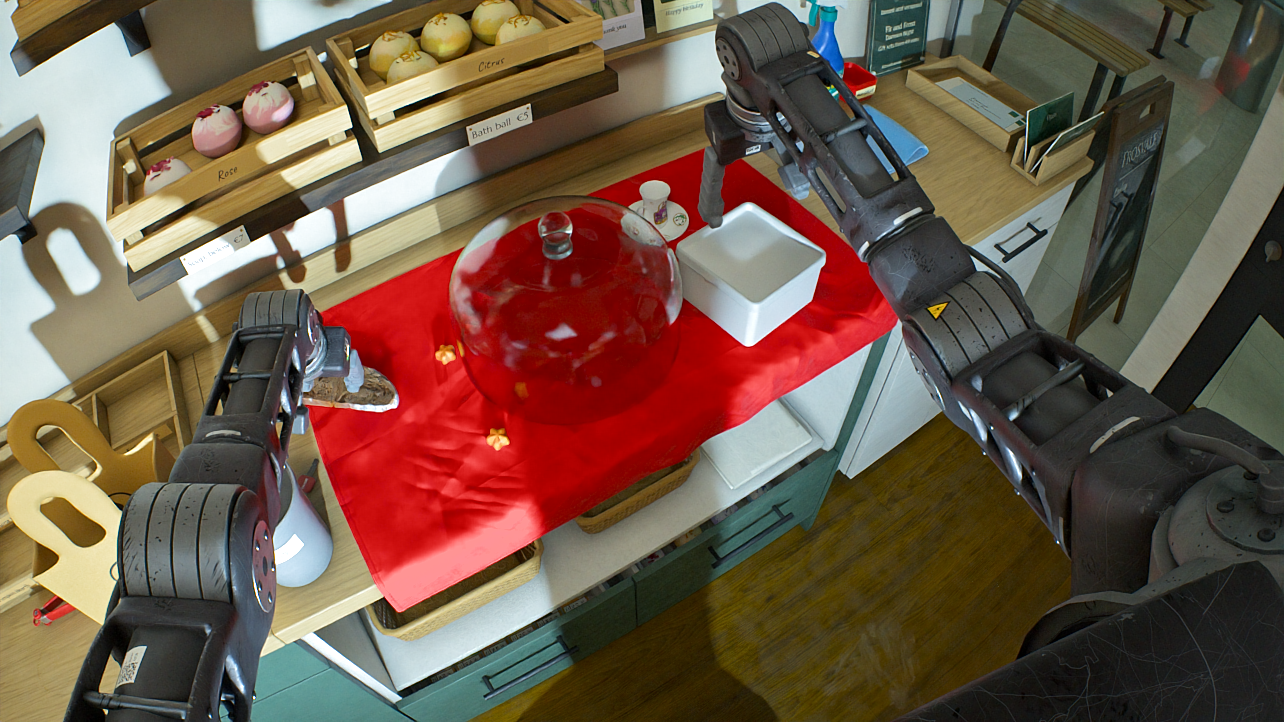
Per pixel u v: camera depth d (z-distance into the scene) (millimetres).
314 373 700
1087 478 255
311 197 715
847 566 1685
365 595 765
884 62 1435
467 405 921
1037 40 3636
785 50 560
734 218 1014
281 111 744
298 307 602
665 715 1466
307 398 911
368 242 1066
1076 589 273
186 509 330
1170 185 2731
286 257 1009
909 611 1595
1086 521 254
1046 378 372
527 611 1233
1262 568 109
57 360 840
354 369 771
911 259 496
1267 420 1860
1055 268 2345
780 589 1656
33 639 663
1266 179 926
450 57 833
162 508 327
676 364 958
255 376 513
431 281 1066
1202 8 3491
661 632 1597
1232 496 182
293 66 788
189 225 656
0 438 815
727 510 1579
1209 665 97
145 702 232
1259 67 3135
